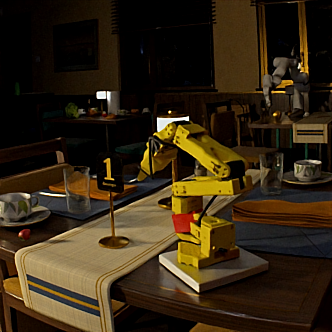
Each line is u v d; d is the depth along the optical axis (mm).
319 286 578
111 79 5261
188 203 726
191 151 697
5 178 1264
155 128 3562
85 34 5436
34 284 739
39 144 1447
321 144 3023
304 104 4017
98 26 5324
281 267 668
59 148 1540
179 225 738
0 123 5044
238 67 4382
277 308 532
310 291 567
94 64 5379
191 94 4672
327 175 1231
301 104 3687
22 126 5467
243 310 538
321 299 536
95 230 904
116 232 891
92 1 5369
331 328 823
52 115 4433
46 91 5883
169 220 961
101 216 1008
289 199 1060
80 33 5481
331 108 3875
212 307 555
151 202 1115
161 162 770
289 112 3470
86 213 1024
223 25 4446
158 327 1666
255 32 4263
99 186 838
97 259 744
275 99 4173
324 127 2611
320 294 552
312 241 761
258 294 581
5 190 1232
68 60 5614
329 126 2602
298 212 875
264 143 4254
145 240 839
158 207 1068
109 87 5283
